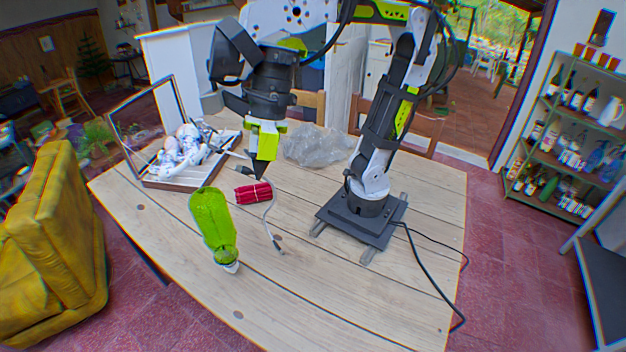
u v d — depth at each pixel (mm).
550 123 1581
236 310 426
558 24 1154
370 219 566
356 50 1832
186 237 555
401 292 463
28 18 2738
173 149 751
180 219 599
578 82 1274
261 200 666
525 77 1603
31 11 2728
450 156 2313
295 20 251
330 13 264
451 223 610
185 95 1492
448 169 808
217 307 427
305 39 5245
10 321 550
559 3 1068
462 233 582
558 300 1057
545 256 1328
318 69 2007
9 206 1483
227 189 697
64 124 2335
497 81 5961
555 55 1288
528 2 3844
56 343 794
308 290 468
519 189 1750
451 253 534
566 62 1260
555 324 947
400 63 389
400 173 779
